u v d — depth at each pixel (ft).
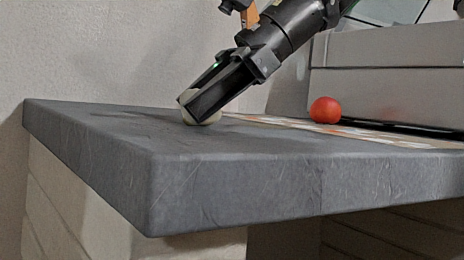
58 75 2.282
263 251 3.328
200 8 2.770
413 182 1.212
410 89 2.323
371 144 1.365
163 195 0.729
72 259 1.327
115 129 1.042
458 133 2.149
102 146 0.957
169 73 2.681
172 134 1.058
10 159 2.181
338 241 3.539
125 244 0.922
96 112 1.594
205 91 1.256
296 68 3.347
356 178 1.051
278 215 0.900
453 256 2.726
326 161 0.976
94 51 2.385
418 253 2.951
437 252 2.816
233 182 0.818
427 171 1.253
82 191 1.252
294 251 3.542
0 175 2.161
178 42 2.698
